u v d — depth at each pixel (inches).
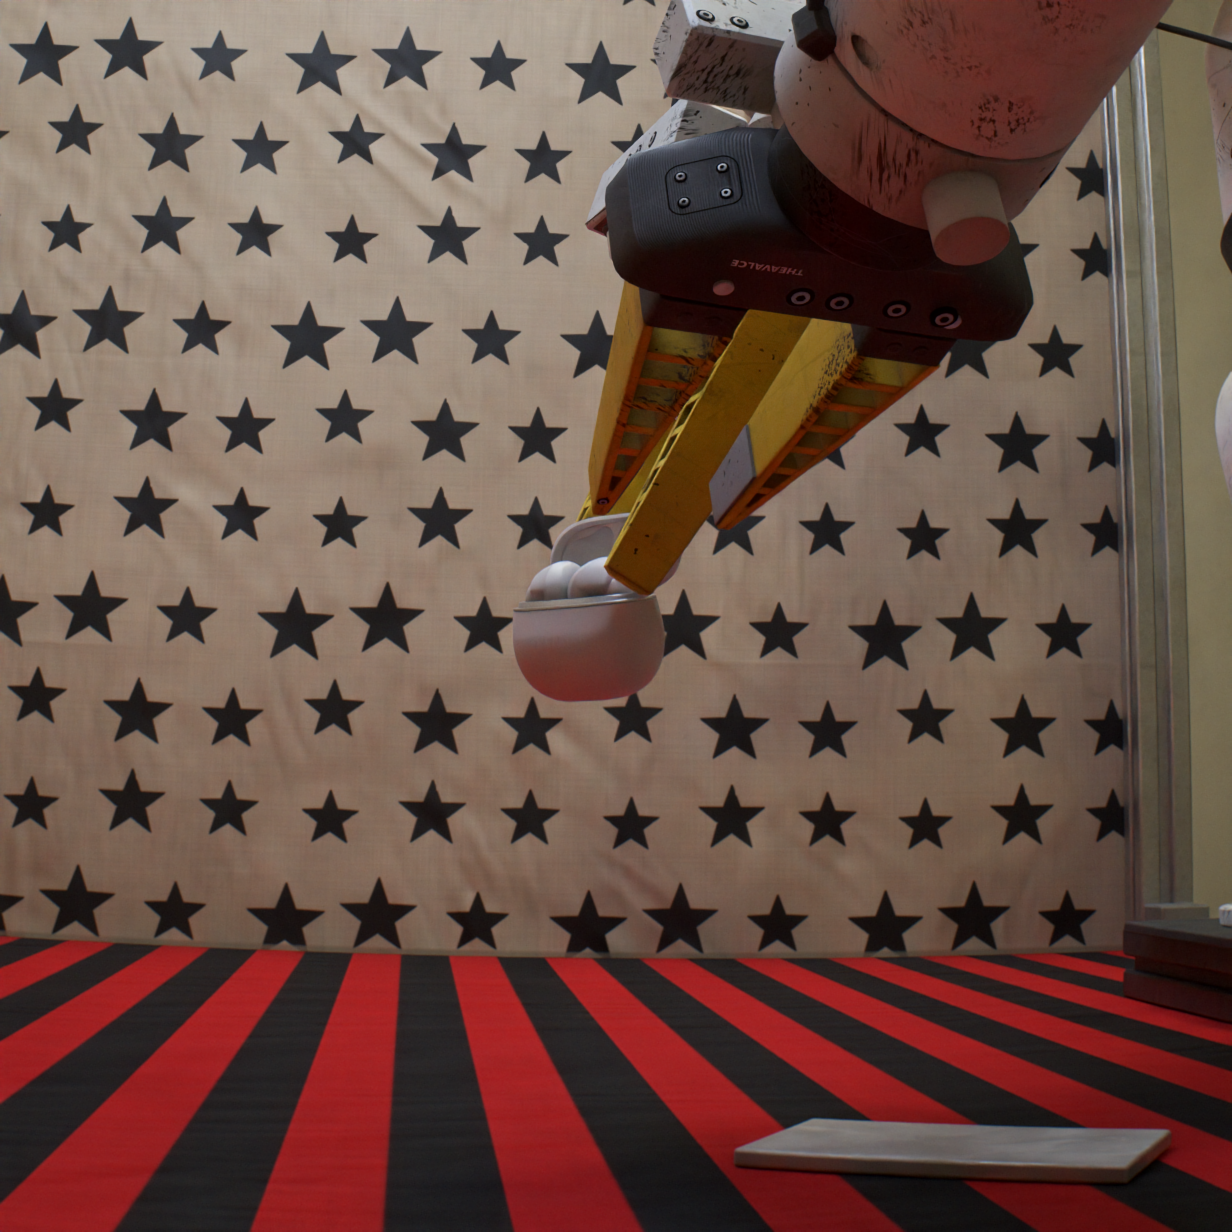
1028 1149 24.94
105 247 65.71
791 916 61.18
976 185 20.92
